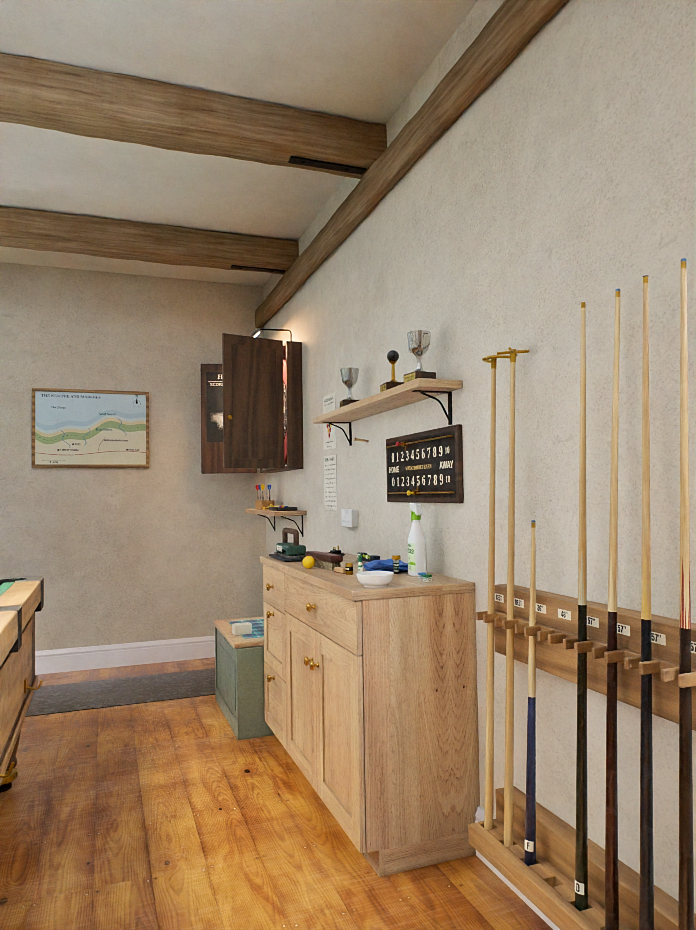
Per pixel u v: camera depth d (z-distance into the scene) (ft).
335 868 6.908
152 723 11.411
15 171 10.731
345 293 11.113
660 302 4.822
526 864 5.693
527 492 6.344
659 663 4.523
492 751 6.340
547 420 6.055
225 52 7.929
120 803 8.448
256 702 10.679
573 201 5.712
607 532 5.336
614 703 4.838
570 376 5.755
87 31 7.535
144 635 15.555
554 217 5.954
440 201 7.969
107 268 15.347
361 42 7.791
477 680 7.205
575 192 5.688
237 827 7.791
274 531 15.804
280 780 9.055
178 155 10.308
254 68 8.235
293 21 7.427
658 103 4.834
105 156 10.304
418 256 8.530
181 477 15.983
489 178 6.955
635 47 5.042
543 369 6.108
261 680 10.721
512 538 6.134
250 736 10.626
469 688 7.171
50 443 14.995
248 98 8.856
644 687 4.553
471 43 7.288
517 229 6.487
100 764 9.692
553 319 5.970
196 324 16.246
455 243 7.631
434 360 8.124
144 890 6.574
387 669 6.855
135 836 7.622
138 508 15.619
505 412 6.689
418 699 6.961
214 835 7.616
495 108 6.845
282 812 8.142
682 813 4.213
